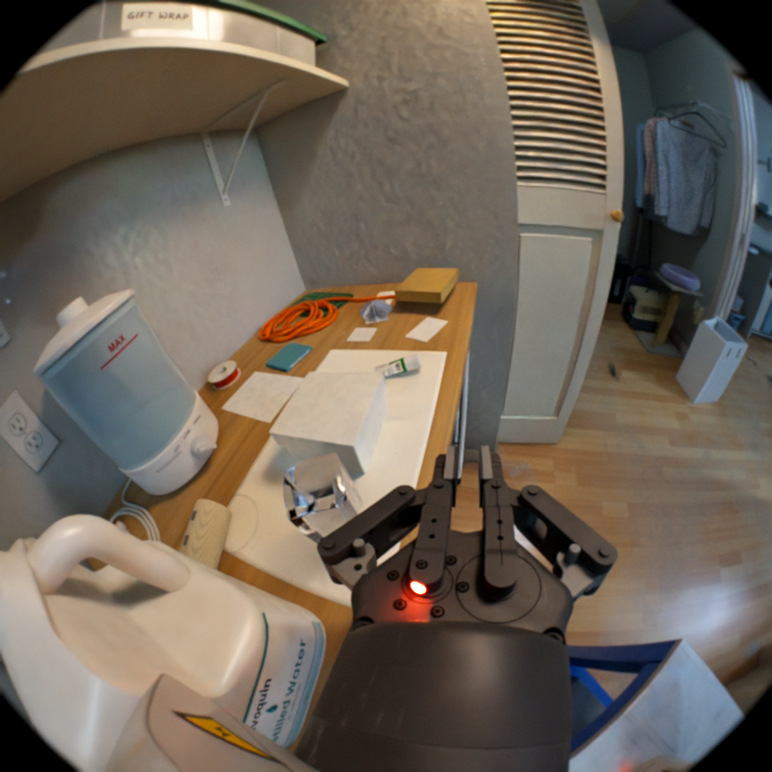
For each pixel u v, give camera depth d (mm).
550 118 405
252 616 115
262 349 583
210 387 515
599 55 182
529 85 323
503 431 1133
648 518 743
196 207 426
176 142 320
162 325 423
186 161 362
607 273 586
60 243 198
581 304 681
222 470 346
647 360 1350
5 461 145
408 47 281
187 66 126
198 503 256
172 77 132
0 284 116
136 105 143
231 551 255
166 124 246
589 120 333
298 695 121
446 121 397
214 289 524
